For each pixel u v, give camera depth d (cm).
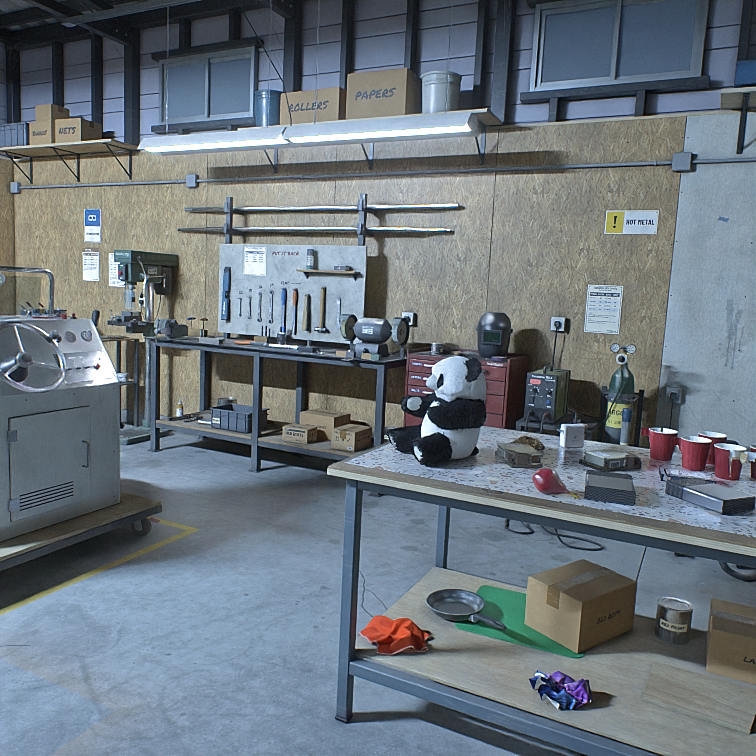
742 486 191.8
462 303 455.3
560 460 212.2
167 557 317.5
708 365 390.6
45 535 292.4
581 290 419.2
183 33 543.2
